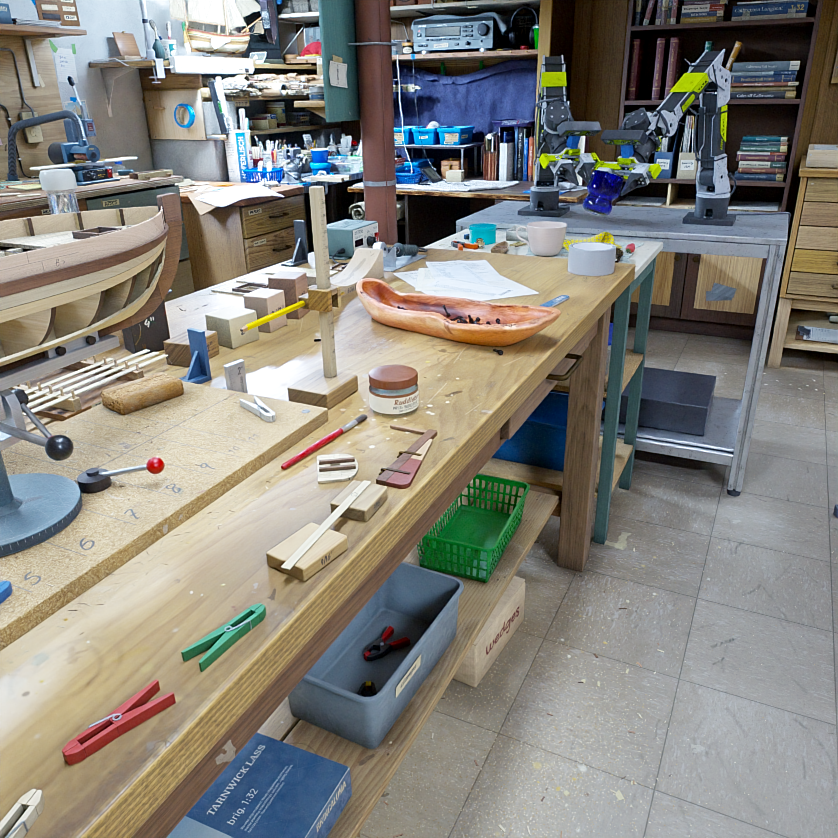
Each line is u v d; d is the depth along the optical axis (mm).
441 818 1300
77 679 526
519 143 3716
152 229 723
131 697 510
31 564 626
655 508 2237
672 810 1306
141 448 827
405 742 1182
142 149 3536
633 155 1921
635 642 1701
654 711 1513
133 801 449
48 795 439
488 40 3606
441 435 886
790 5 3098
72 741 465
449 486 985
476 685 1578
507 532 1632
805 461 2497
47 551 643
